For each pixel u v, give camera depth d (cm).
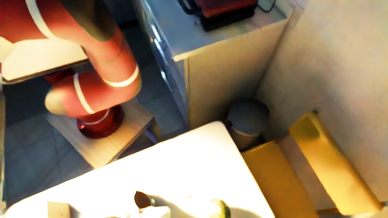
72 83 65.5
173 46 84.8
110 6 180.2
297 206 97.4
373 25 64.6
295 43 96.6
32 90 178.4
